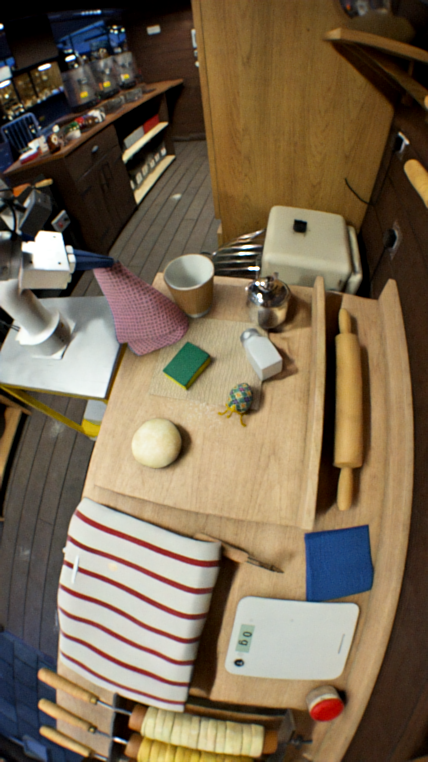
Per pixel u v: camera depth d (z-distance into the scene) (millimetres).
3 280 326
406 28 161
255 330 561
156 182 2516
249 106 566
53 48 881
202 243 2021
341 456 461
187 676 299
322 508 470
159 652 324
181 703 272
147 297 522
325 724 264
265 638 360
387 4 127
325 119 559
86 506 428
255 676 325
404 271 534
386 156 585
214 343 593
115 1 959
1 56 912
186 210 2236
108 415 562
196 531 465
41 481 1342
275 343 592
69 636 317
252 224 980
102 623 348
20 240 314
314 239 725
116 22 1591
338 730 228
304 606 382
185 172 2594
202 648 367
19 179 1313
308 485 416
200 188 2400
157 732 217
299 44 367
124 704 286
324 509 469
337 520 459
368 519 454
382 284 671
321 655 335
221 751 199
